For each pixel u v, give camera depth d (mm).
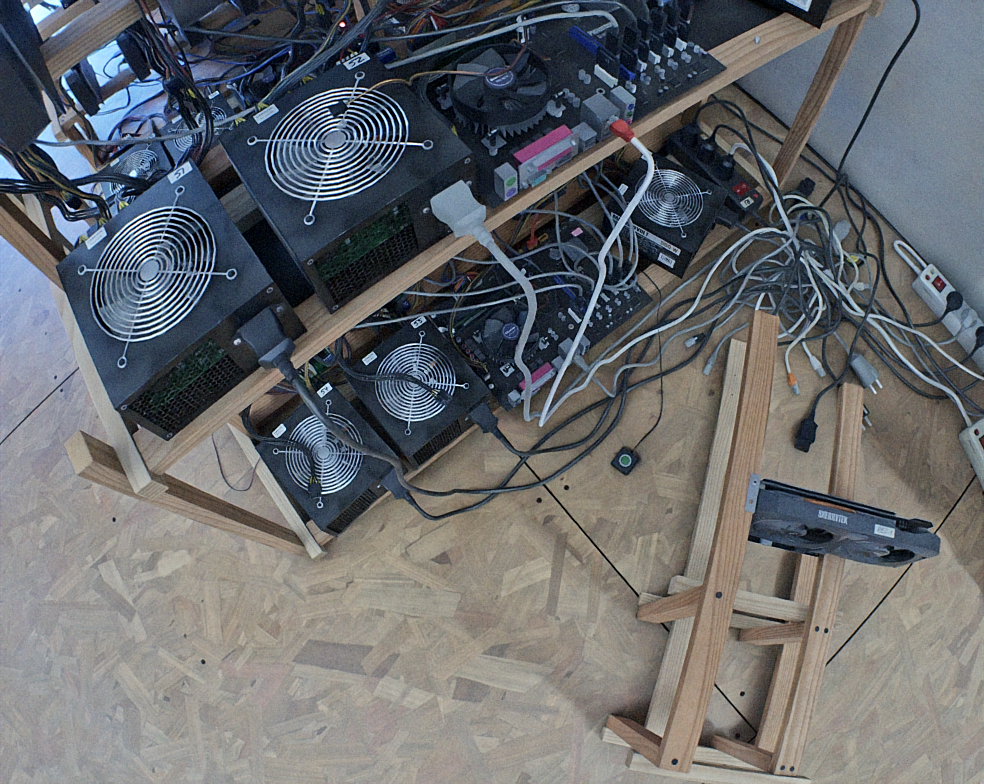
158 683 924
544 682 928
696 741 558
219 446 1056
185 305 440
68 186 456
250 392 515
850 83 1023
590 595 970
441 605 970
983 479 984
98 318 452
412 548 998
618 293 1083
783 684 871
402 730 907
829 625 689
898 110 967
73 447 442
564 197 1156
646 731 726
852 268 1141
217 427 520
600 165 995
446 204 488
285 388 1009
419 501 1022
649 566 981
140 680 925
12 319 1154
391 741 901
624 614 959
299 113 508
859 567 964
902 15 819
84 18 360
